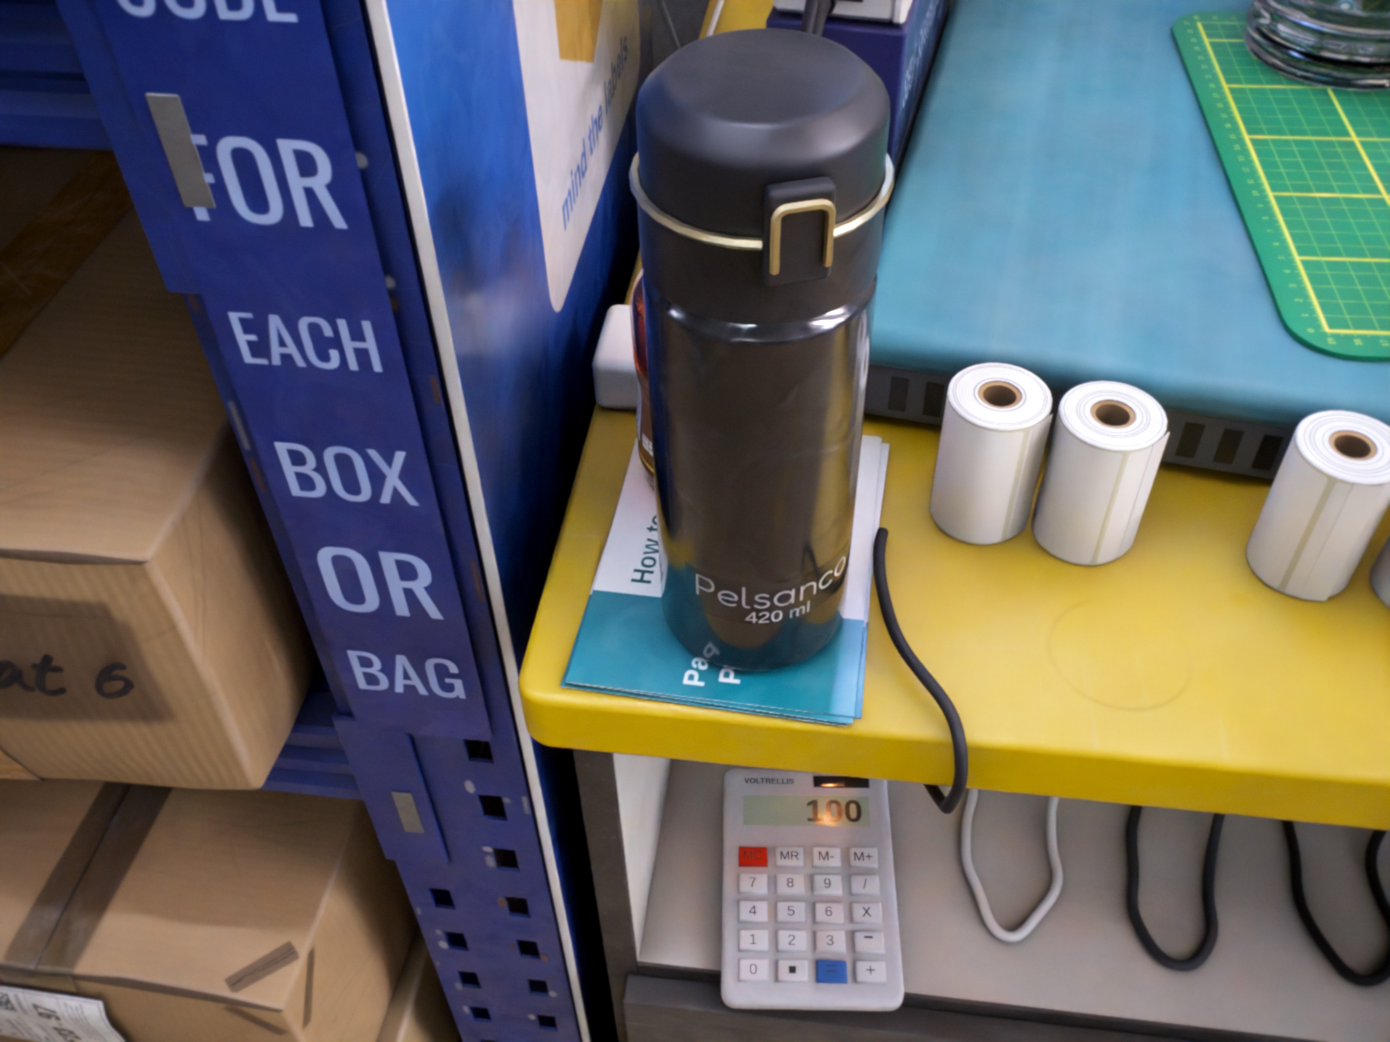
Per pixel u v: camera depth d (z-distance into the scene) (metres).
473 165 0.421
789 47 0.340
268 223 0.380
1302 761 0.436
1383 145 0.600
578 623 0.484
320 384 0.425
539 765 0.597
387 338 0.407
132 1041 0.725
